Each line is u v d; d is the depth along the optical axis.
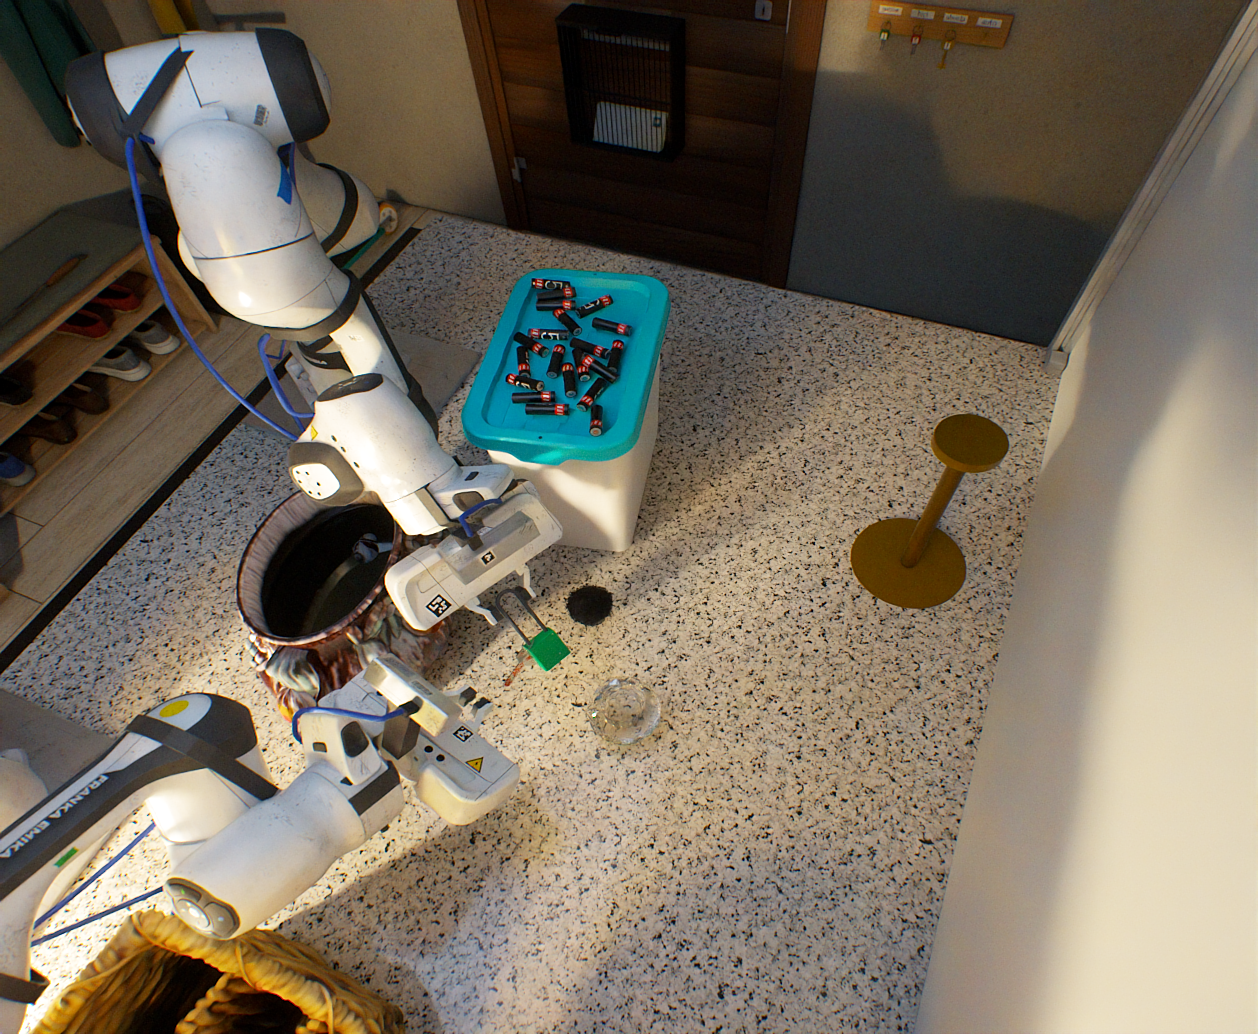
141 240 2.427
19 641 1.122
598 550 1.160
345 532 1.133
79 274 2.311
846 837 0.921
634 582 1.127
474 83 2.584
